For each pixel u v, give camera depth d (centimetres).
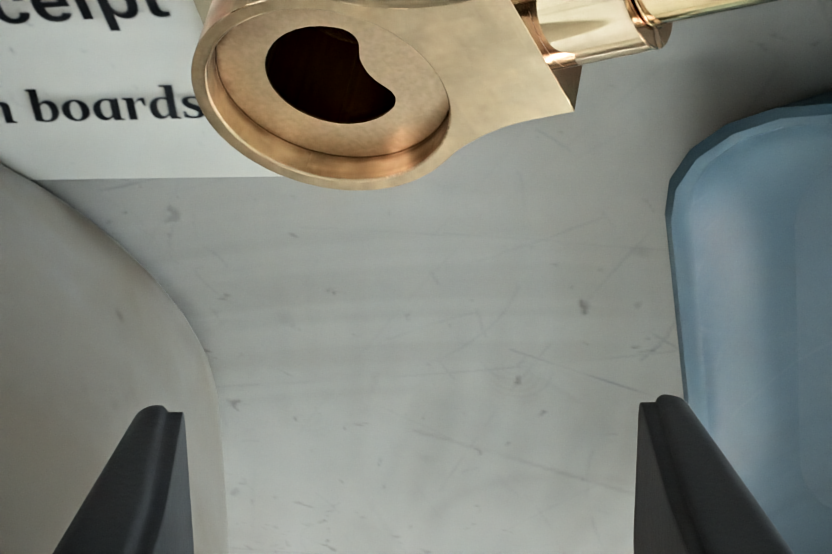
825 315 33.3
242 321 37.2
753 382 34.5
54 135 33.7
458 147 25.9
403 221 34.0
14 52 32.2
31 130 33.7
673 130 31.0
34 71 32.4
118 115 32.9
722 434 35.1
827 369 34.4
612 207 32.7
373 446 39.8
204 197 34.4
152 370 34.1
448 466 39.9
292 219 34.5
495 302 35.3
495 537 41.7
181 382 35.2
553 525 40.9
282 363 38.0
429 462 39.9
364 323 36.5
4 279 32.1
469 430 38.7
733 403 34.7
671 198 29.9
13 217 33.3
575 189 32.5
